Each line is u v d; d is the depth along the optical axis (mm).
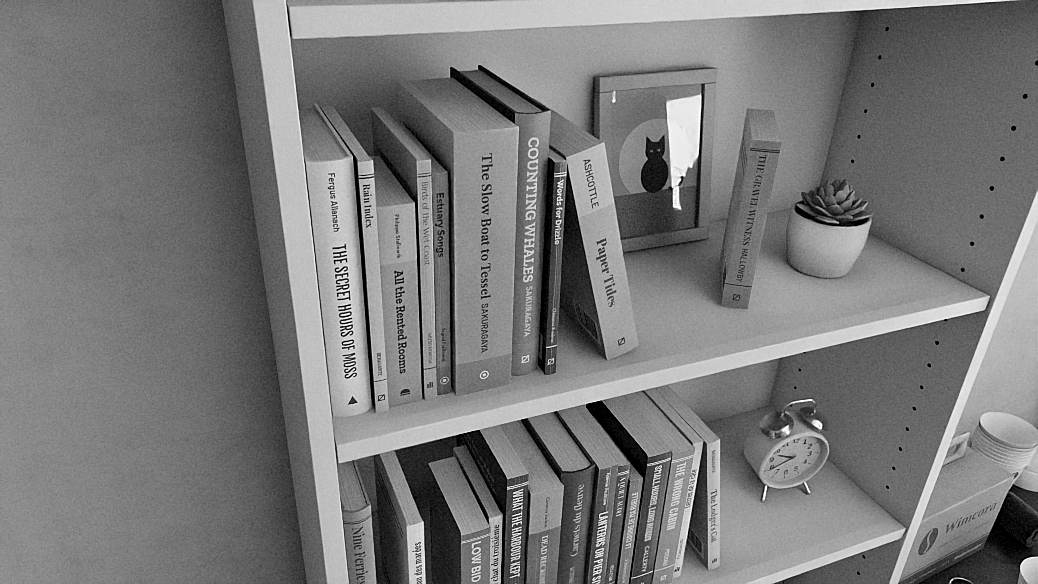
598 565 846
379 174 610
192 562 978
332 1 460
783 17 895
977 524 1285
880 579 1061
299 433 671
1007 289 836
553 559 805
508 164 571
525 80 806
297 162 477
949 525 1230
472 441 823
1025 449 1358
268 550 1016
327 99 737
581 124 856
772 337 751
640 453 810
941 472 1270
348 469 730
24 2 650
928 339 923
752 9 559
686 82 865
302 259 507
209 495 941
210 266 811
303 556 989
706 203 925
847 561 1114
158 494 913
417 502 1014
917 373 945
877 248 936
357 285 577
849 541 979
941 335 905
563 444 806
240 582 1023
